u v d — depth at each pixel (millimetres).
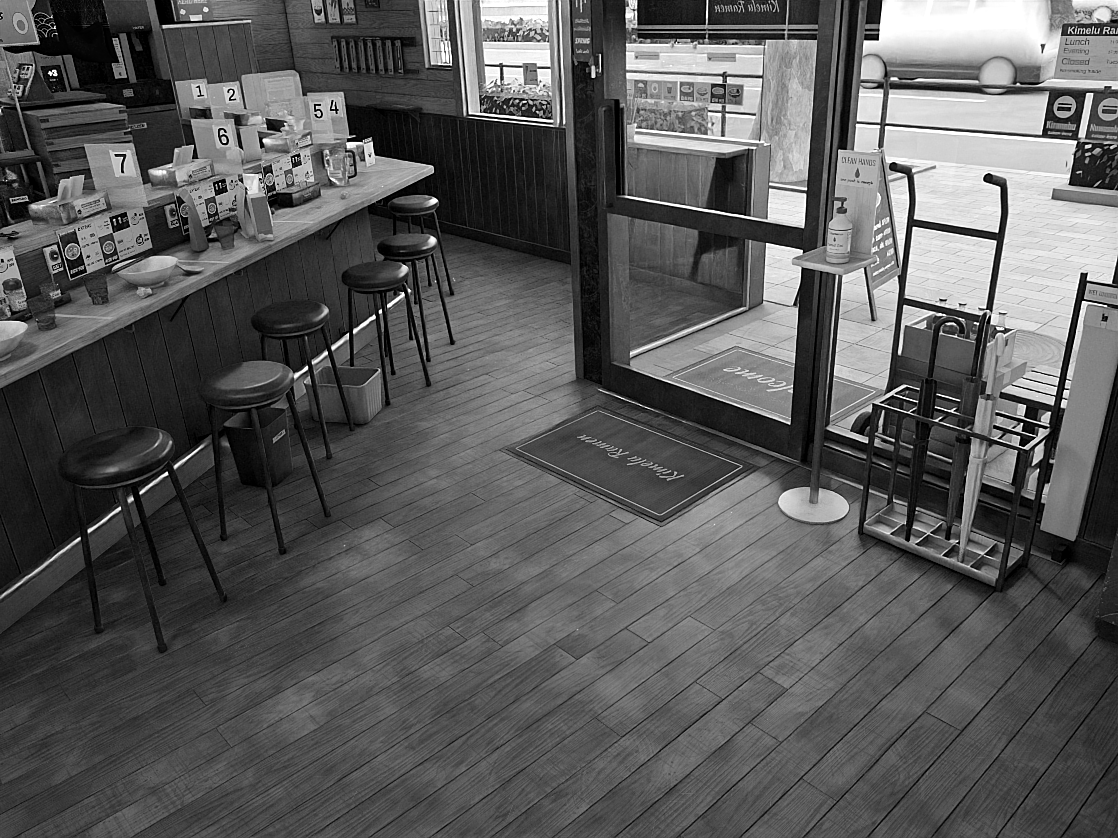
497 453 3832
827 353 3072
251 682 2625
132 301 2957
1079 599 2788
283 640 2778
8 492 2861
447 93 6769
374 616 2865
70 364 3063
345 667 2654
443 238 7203
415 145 7283
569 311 5457
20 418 2884
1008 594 2824
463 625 2805
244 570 3129
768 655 2620
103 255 3241
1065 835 2037
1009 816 2089
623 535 3222
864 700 2441
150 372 3439
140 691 2600
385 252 4619
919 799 2143
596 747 2333
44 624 2904
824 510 3282
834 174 3185
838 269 2835
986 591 2842
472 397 4370
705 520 3287
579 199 4134
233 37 5974
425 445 3930
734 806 2148
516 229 6681
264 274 4105
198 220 3493
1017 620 2710
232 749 2383
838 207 2899
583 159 4034
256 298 4059
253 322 3669
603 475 3608
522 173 6433
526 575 3029
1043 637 2637
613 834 2093
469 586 2987
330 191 4478
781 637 2688
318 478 3353
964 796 2146
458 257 6672
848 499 3374
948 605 2788
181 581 3086
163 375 3510
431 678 2595
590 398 4299
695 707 2446
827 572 2969
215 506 3535
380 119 7532
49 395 2988
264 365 3182
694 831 2090
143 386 3409
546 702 2488
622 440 3876
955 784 2178
